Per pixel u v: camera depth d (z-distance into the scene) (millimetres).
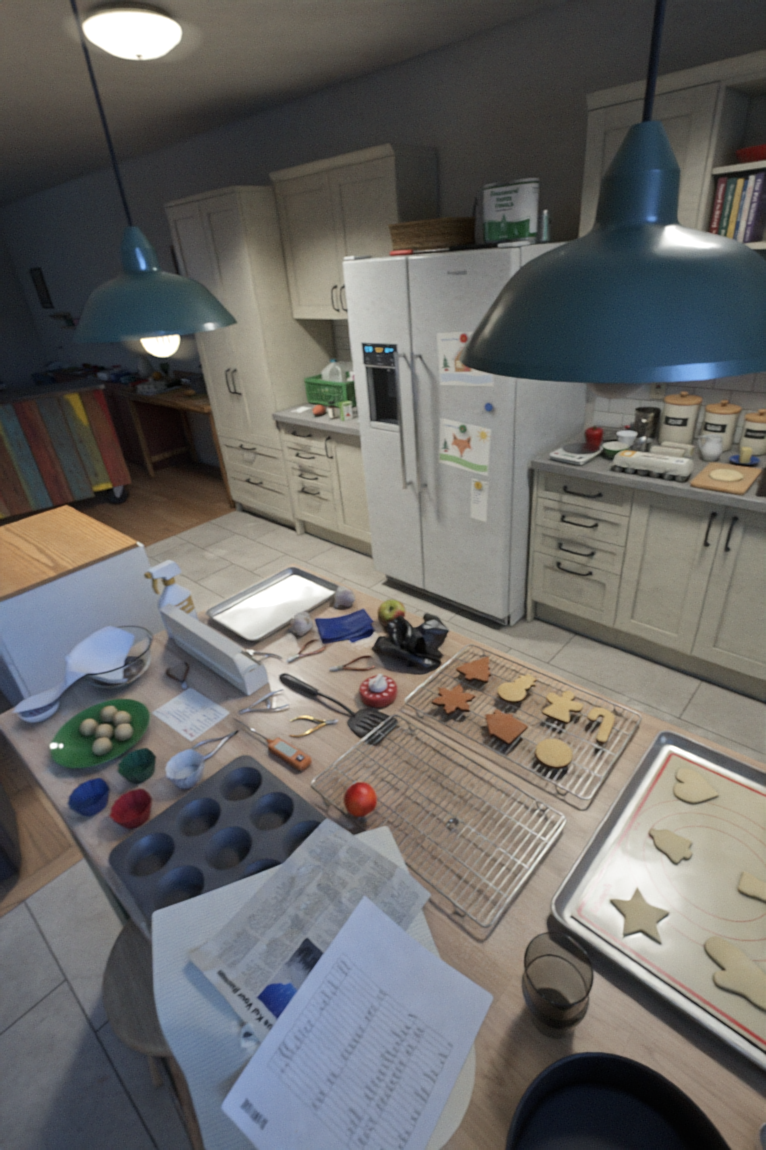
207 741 1178
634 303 369
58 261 6273
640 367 363
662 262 371
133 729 1218
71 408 4516
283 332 3608
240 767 1069
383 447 2927
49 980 1647
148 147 4258
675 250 375
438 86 2755
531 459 2611
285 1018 711
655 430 2636
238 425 4108
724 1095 640
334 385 3624
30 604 2148
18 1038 1526
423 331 2463
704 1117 576
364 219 2967
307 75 2917
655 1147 606
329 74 2932
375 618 1533
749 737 2227
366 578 3552
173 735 1204
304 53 2604
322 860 890
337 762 1106
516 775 1046
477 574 2852
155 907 849
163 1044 959
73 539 2473
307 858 895
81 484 4772
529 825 955
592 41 2279
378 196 2854
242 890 858
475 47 2574
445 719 1184
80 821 1031
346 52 2638
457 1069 678
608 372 369
